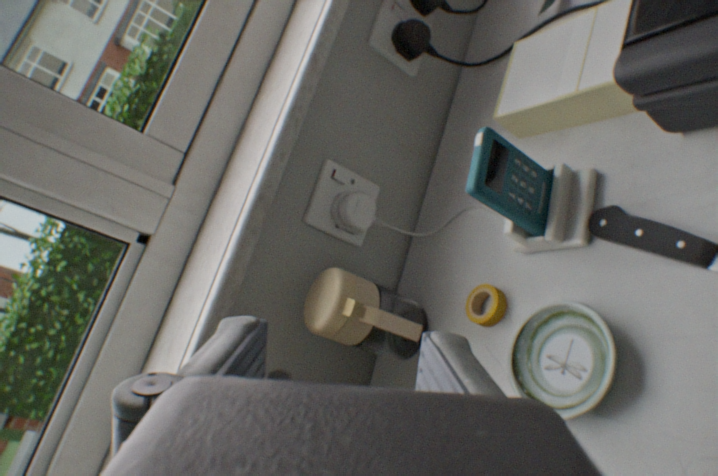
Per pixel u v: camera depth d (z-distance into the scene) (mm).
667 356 341
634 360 358
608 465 344
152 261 620
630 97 425
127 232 624
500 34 673
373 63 644
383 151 645
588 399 360
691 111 360
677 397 326
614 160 441
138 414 92
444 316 540
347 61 622
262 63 719
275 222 555
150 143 639
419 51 641
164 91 656
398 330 490
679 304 348
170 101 656
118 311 610
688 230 364
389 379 573
